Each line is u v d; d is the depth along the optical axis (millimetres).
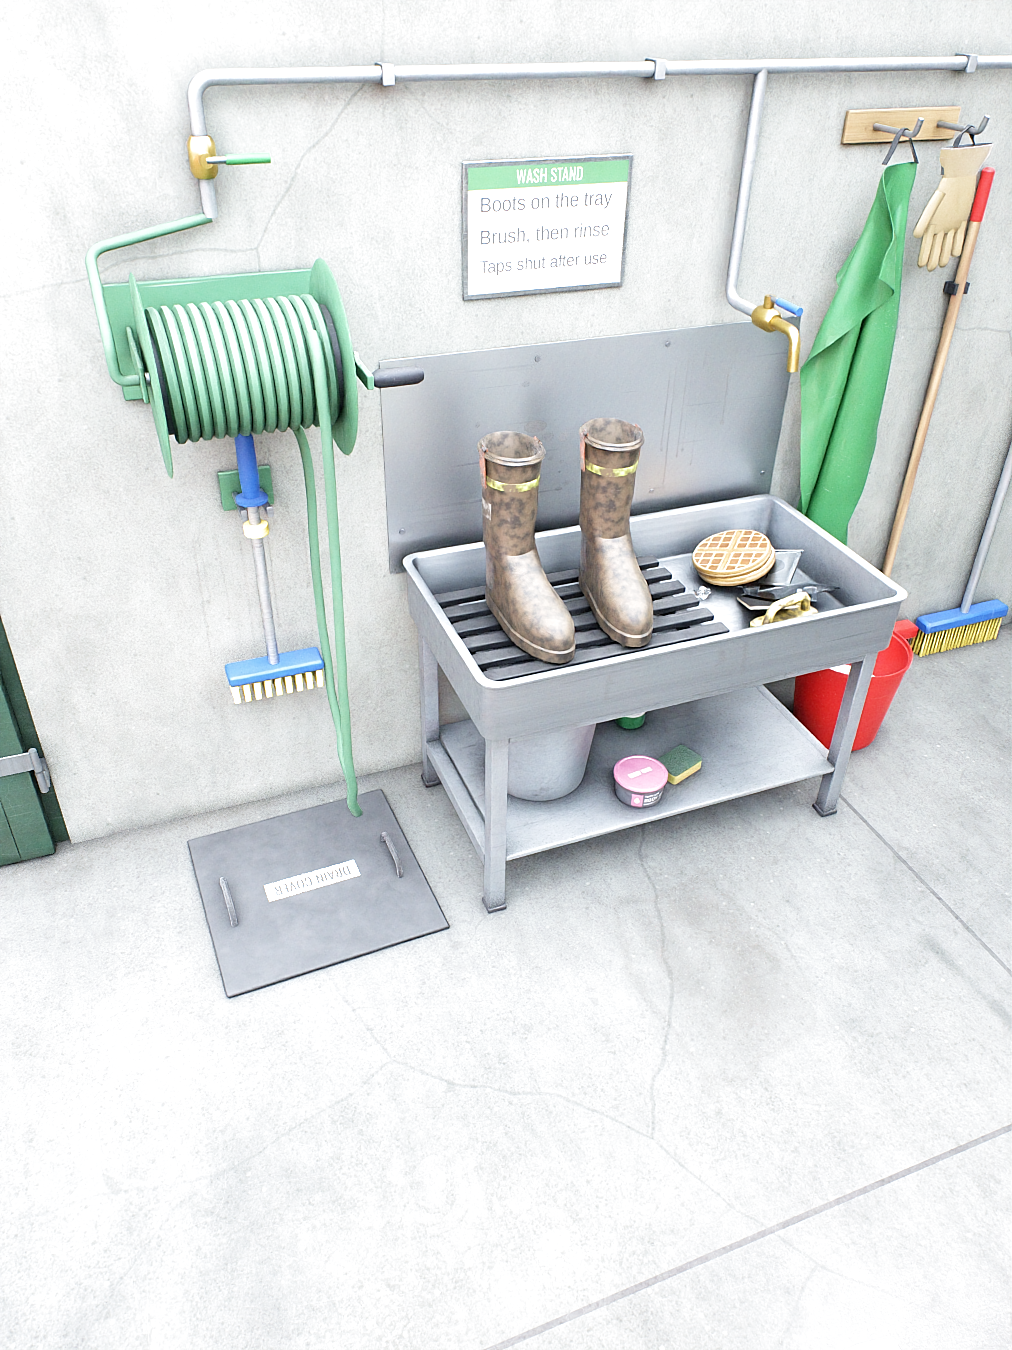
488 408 2121
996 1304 1579
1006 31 2091
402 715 2485
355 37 1673
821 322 2312
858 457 2364
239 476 1930
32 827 2233
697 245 2097
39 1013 1968
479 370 2067
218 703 2273
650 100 1903
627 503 2058
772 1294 1584
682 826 2419
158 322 1573
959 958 2118
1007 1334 1545
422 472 2145
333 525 1768
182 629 2142
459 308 1985
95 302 1623
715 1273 1608
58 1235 1635
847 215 2187
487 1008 1997
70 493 1904
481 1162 1746
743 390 2331
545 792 2235
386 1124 1798
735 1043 1944
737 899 2237
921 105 2111
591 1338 1529
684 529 2425
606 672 1907
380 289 1910
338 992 2020
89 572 2001
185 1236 1637
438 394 2063
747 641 2001
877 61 1982
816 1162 1757
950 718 2778
